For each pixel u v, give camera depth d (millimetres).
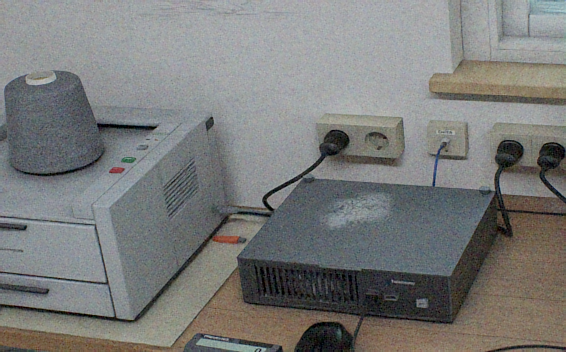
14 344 2097
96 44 2356
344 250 1926
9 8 2374
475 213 1997
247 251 1947
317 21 2192
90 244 2003
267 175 2388
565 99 2123
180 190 2183
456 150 2209
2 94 2483
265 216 2378
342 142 2225
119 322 2085
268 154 2363
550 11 2196
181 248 2202
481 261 2010
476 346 1822
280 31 2224
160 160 2100
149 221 2083
